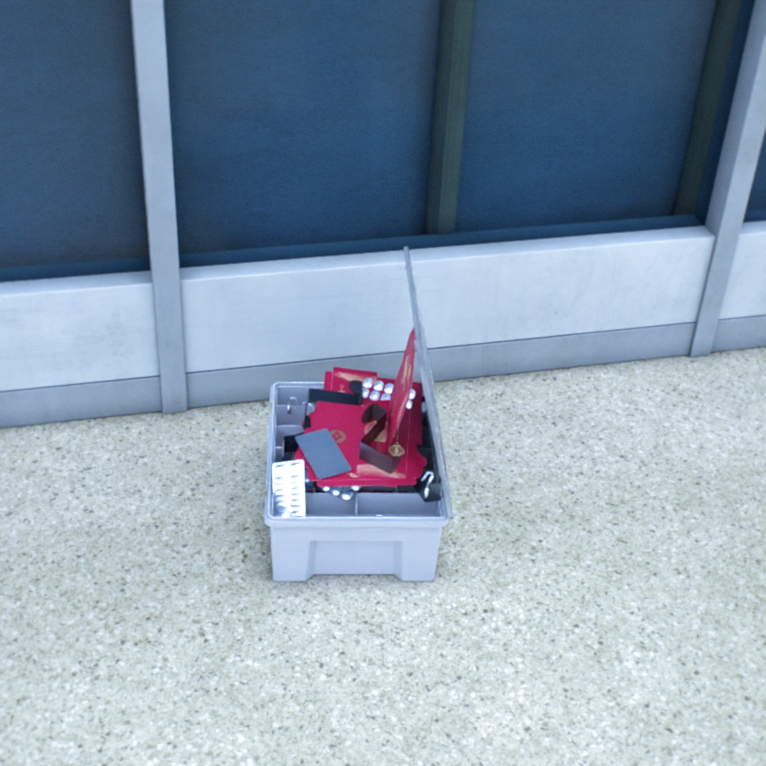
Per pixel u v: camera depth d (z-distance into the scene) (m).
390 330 2.439
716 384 2.586
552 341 2.558
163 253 2.201
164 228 2.172
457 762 1.746
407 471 1.994
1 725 1.763
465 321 2.472
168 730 1.770
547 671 1.897
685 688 1.881
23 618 1.939
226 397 2.433
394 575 2.059
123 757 1.727
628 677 1.894
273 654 1.900
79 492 2.200
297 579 2.033
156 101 2.033
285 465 1.995
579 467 2.328
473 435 2.397
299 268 2.315
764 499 2.273
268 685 1.848
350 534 1.974
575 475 2.307
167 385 2.369
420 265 2.366
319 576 2.049
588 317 2.545
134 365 2.337
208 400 2.427
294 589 2.020
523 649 1.933
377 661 1.898
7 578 2.011
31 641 1.899
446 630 1.959
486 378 2.565
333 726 1.789
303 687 1.848
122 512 2.160
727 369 2.637
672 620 2.001
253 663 1.883
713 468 2.344
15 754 1.723
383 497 2.015
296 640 1.926
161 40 1.976
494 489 2.261
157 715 1.791
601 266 2.476
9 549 2.069
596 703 1.848
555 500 2.243
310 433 2.032
